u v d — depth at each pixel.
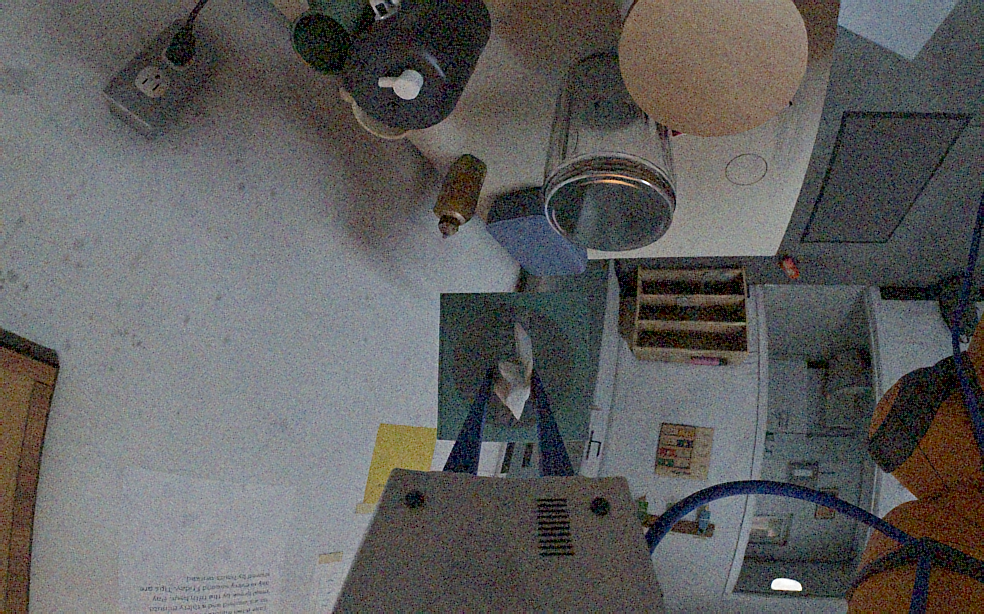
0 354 0.081
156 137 0.199
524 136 0.434
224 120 0.258
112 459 0.162
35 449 0.095
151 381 0.210
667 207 0.224
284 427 0.335
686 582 1.271
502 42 0.299
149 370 0.209
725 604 1.071
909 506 0.089
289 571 0.304
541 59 0.310
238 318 0.295
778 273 1.568
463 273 0.642
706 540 1.338
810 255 1.302
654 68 0.158
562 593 0.058
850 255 1.137
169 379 0.227
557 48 0.291
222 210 0.273
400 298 0.504
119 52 0.139
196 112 0.229
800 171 0.306
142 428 0.196
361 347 0.441
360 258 0.438
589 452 1.532
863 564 0.088
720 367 1.734
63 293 0.137
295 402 0.351
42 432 0.104
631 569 0.061
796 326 2.087
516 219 0.525
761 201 0.388
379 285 0.468
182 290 0.242
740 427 1.522
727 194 0.407
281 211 0.334
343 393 0.412
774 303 1.893
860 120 0.566
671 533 1.471
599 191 0.231
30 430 0.095
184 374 0.241
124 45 0.140
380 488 0.456
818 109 0.217
